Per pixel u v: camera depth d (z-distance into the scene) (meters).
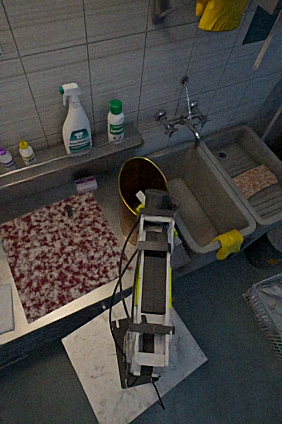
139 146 1.076
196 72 1.027
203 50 0.952
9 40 0.670
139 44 0.828
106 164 1.246
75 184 1.220
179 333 0.919
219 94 1.197
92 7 0.686
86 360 0.868
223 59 1.029
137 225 0.664
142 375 0.545
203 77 1.065
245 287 1.950
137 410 0.810
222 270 2.004
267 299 1.856
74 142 0.943
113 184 1.251
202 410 1.582
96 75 0.856
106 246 1.099
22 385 1.602
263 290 1.824
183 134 1.344
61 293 1.000
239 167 1.468
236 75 1.137
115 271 1.050
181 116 1.115
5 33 0.654
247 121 1.504
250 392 1.637
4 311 0.955
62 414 1.543
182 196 1.589
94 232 1.127
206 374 1.672
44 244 1.091
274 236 1.721
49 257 1.065
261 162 1.455
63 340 0.893
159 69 0.941
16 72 0.743
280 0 0.441
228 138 1.499
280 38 0.536
